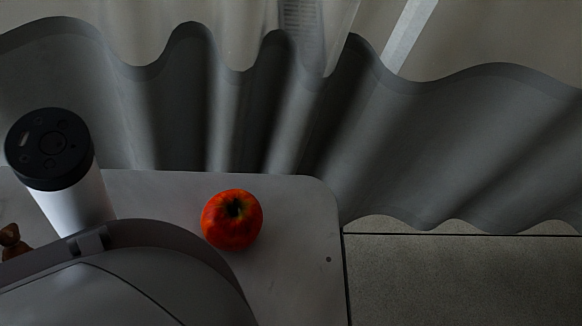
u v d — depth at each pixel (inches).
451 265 56.37
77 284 9.85
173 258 11.27
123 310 9.46
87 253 11.60
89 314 9.31
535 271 57.76
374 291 53.64
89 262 10.75
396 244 56.37
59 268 10.91
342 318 22.46
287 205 24.36
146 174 23.86
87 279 9.97
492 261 57.41
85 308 9.38
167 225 12.56
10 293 10.15
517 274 57.23
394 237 56.69
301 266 23.18
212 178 24.32
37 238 21.79
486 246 58.10
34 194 11.76
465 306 54.58
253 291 22.33
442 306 54.16
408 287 54.45
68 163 11.01
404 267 55.36
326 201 24.79
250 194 22.00
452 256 56.86
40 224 22.06
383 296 53.57
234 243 21.32
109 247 12.10
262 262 22.96
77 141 11.26
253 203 21.64
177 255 11.56
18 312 9.35
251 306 22.04
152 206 23.24
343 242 55.45
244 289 22.30
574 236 60.79
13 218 21.98
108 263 10.60
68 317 9.23
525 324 54.83
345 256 54.85
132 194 23.33
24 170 10.78
